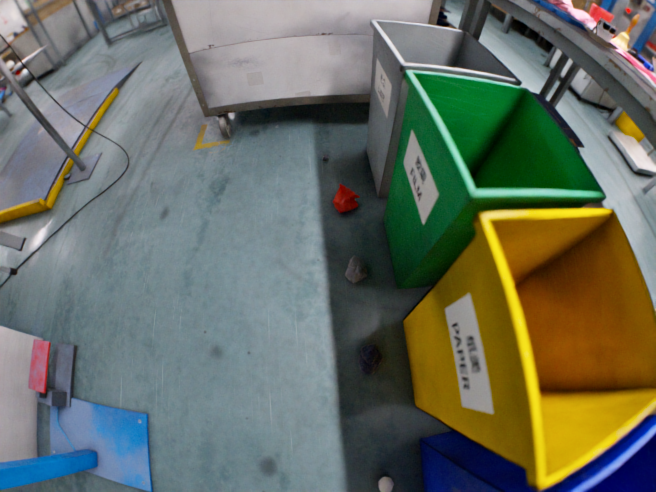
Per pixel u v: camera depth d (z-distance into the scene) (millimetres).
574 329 437
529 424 213
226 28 772
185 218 1041
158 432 662
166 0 611
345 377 772
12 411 490
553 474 174
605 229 362
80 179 1177
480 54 659
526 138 560
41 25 1719
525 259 477
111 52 2274
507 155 647
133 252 967
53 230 1025
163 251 970
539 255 468
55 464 394
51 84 2145
